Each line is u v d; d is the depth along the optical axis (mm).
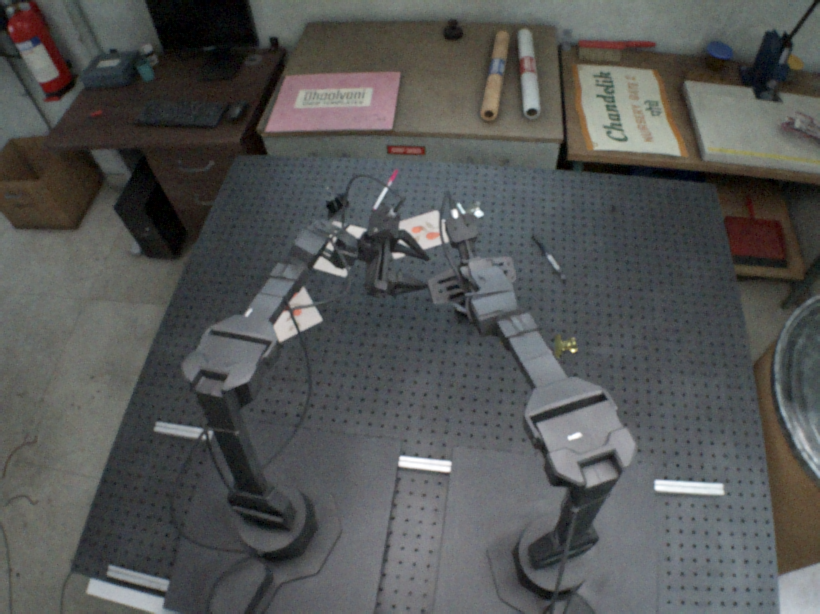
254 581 879
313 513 966
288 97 1726
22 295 2486
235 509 863
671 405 1090
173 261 2532
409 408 1123
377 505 994
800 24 1476
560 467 571
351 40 1922
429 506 1014
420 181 1464
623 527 945
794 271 2054
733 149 1590
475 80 1747
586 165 2415
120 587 950
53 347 2311
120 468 1078
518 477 1008
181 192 2095
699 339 1167
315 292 1290
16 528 1869
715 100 1723
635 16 1853
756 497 975
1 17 2004
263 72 2037
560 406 632
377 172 1492
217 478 1034
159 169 1996
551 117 1629
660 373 1130
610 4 1832
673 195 1396
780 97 1734
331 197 1449
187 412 1141
